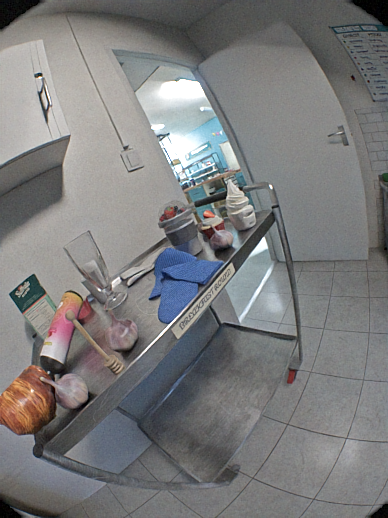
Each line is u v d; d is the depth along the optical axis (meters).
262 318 1.256
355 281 1.060
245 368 0.703
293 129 0.995
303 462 0.373
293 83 0.755
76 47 0.348
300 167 1.143
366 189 1.020
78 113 0.490
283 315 1.185
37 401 0.120
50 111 0.292
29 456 0.251
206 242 0.535
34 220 0.444
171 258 0.437
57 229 0.504
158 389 0.765
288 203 1.378
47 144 0.319
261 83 0.880
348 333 0.796
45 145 0.316
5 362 0.334
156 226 0.785
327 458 0.330
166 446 0.485
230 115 1.195
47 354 0.238
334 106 0.697
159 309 0.316
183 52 0.863
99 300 0.467
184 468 0.383
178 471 0.518
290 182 1.265
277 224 0.476
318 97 0.724
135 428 0.651
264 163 1.304
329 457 0.329
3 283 0.368
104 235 0.627
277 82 0.813
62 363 0.253
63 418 0.157
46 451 0.085
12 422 0.080
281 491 0.289
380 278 0.926
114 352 0.262
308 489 0.242
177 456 0.436
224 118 1.275
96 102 0.532
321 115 0.801
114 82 0.565
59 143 0.354
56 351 0.253
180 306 0.297
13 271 0.395
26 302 0.333
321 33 0.364
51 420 0.137
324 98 0.703
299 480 0.303
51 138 0.317
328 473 0.264
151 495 0.393
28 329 0.419
